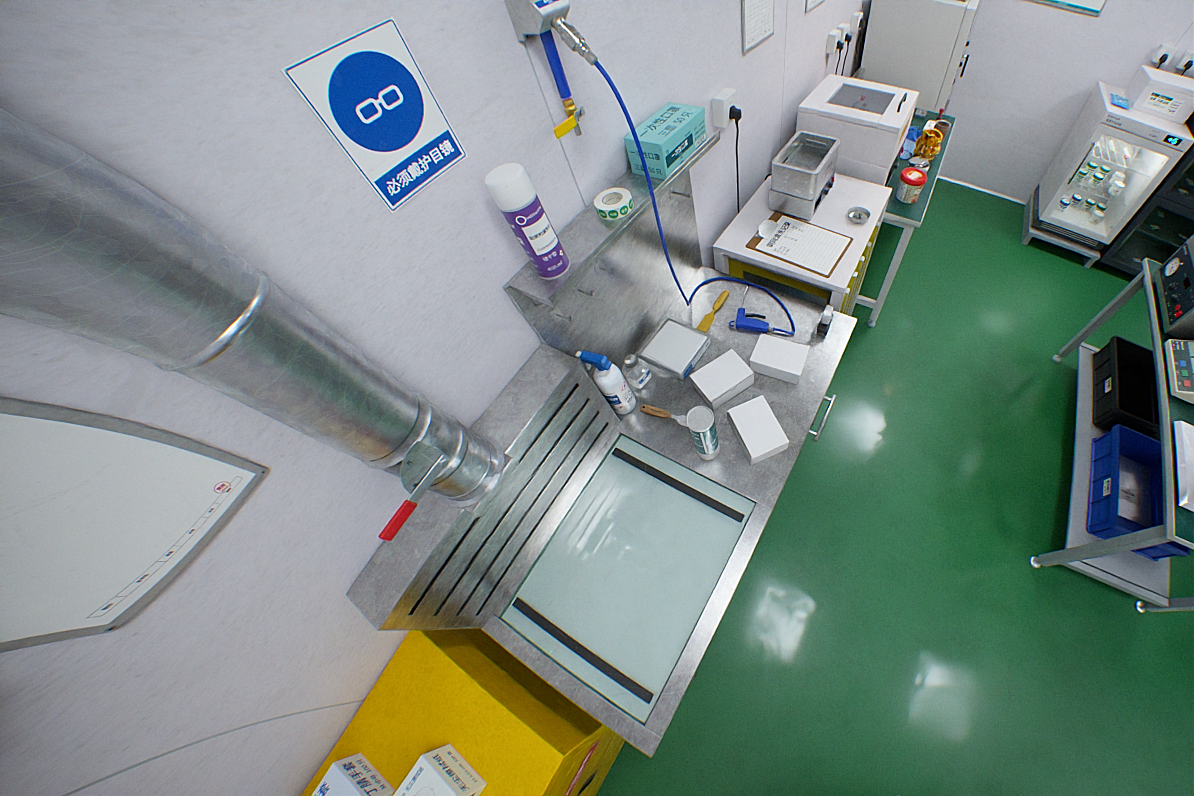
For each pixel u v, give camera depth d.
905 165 1.793
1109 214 2.253
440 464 0.538
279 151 0.336
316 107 0.348
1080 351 1.874
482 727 0.663
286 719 0.530
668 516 0.976
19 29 0.216
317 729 0.591
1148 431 1.515
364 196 0.439
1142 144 1.729
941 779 1.183
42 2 0.218
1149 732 1.168
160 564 0.342
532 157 0.649
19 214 0.184
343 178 0.407
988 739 1.234
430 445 0.543
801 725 1.312
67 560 0.291
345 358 0.406
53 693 0.319
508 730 0.662
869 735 1.280
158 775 0.406
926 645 1.423
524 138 0.618
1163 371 1.156
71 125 0.234
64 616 0.302
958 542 1.614
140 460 0.308
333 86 0.354
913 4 1.740
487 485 0.680
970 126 2.578
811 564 1.608
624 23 0.685
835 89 1.529
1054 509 1.652
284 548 0.476
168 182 0.273
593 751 0.847
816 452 1.861
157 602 0.353
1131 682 1.264
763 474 1.006
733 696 1.373
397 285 0.527
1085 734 1.197
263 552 0.448
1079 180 2.151
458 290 0.625
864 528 1.671
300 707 0.550
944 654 1.400
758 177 1.590
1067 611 1.432
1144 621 1.371
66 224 0.194
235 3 0.268
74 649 0.318
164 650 0.370
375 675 0.699
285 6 0.292
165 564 0.345
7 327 0.241
